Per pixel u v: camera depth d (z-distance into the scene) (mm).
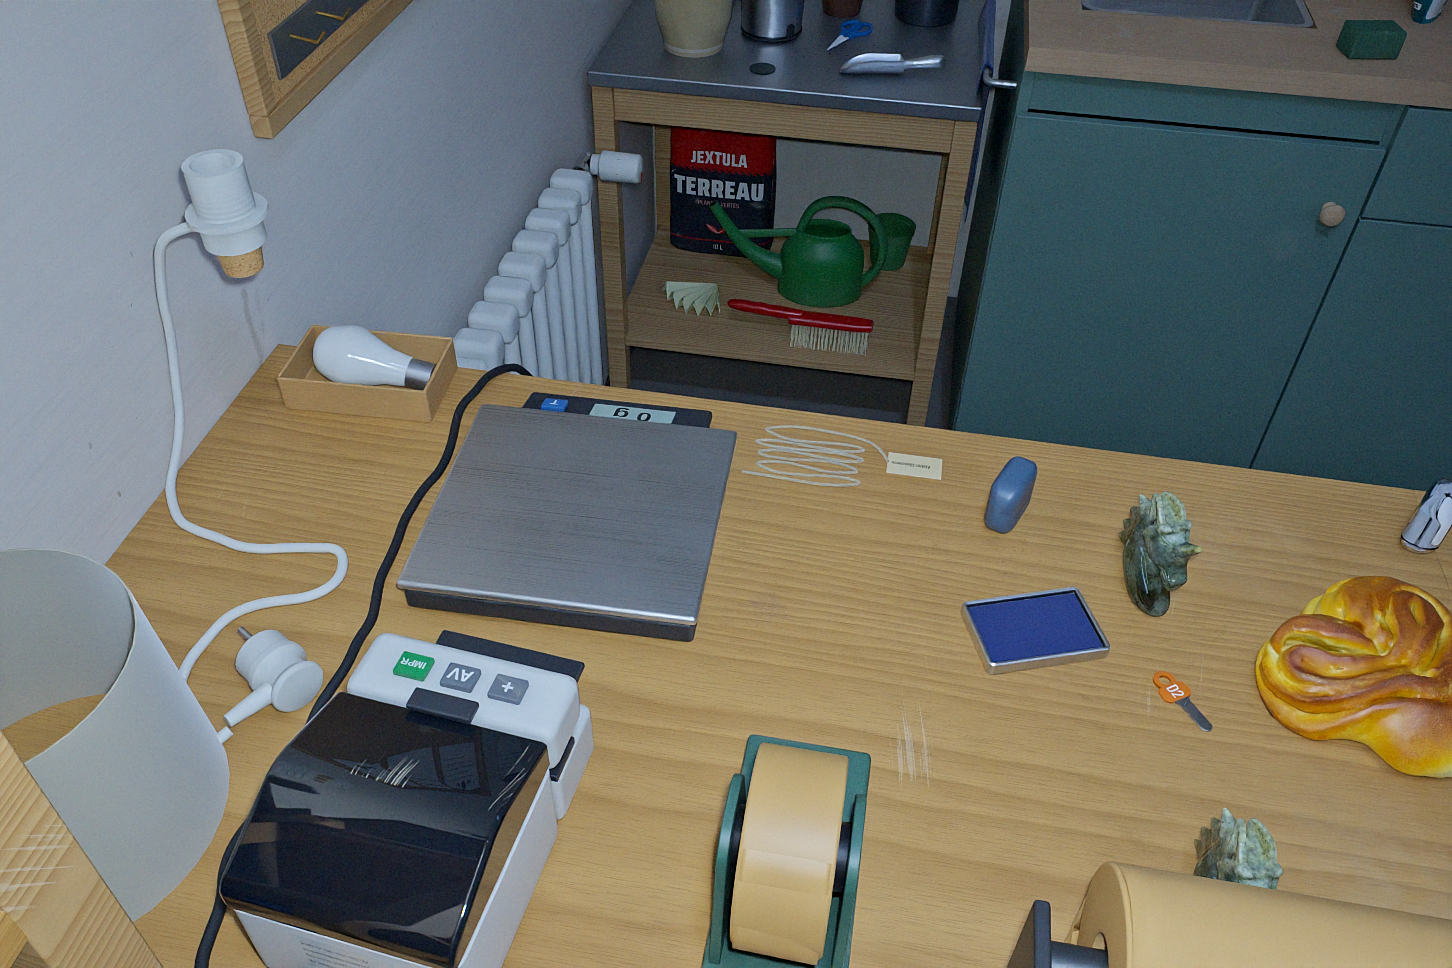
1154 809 738
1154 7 2015
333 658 817
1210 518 932
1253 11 1989
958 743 772
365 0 1130
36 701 775
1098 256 1860
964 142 1886
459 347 1431
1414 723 744
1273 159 1704
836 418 1017
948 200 1959
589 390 1041
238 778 746
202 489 941
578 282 1787
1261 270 1824
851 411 2478
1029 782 751
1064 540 912
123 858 649
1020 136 1752
